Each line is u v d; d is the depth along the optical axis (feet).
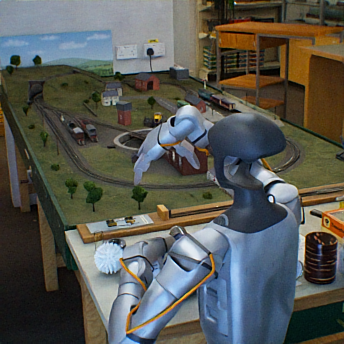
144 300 3.609
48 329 9.405
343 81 16.467
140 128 9.640
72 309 9.927
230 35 18.674
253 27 18.426
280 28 17.983
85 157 8.295
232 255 3.643
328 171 7.508
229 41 18.754
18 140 10.042
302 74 25.145
